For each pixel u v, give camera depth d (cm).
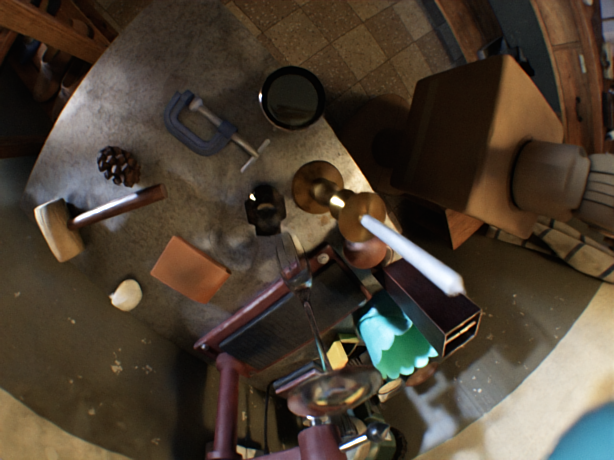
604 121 32.5
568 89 41.5
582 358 28.0
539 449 22.6
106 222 30.5
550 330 41.5
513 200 32.8
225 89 26.6
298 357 48.1
